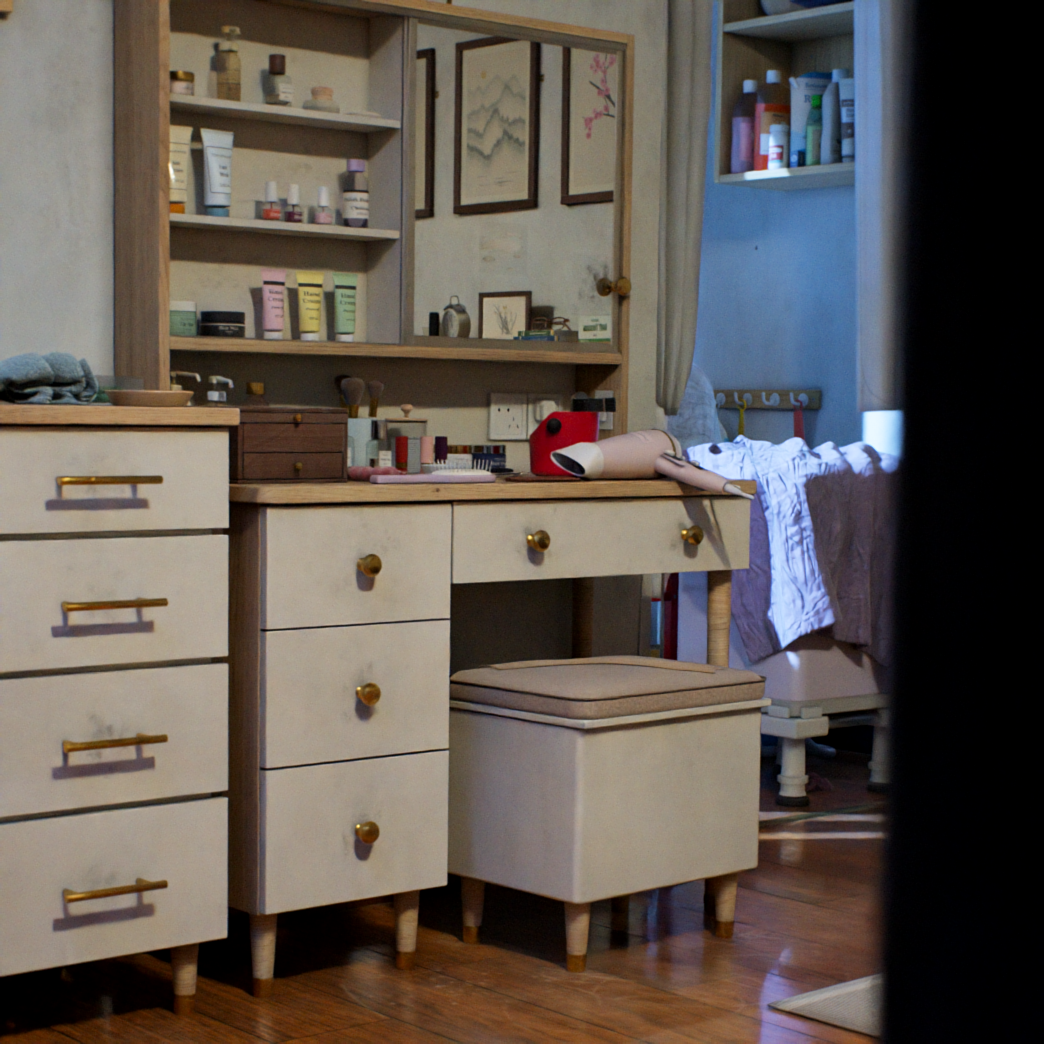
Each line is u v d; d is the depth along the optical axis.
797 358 5.667
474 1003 3.158
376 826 3.191
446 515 3.272
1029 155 0.234
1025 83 0.232
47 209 3.292
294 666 3.113
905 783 0.216
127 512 2.910
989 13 0.222
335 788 3.176
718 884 3.561
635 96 4.048
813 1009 3.128
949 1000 0.229
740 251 5.805
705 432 5.102
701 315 5.927
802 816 4.643
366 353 3.525
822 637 4.759
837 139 5.239
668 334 4.305
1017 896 0.245
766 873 4.078
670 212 4.288
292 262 3.565
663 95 4.241
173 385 3.354
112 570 2.902
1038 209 0.237
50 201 3.294
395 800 3.249
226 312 3.401
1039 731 0.248
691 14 4.246
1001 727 0.237
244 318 3.431
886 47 4.711
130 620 2.925
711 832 3.481
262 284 3.476
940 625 0.221
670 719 3.396
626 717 3.310
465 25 3.610
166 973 3.299
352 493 3.142
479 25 3.628
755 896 3.884
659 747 3.383
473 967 3.361
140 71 3.283
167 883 2.943
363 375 3.675
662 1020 3.085
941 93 0.213
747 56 5.518
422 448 3.541
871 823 4.591
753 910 3.774
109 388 3.133
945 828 0.226
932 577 0.219
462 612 3.872
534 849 3.346
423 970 3.339
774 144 5.357
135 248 3.317
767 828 4.520
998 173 0.227
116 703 2.921
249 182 3.501
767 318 5.741
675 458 3.560
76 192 3.321
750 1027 3.056
